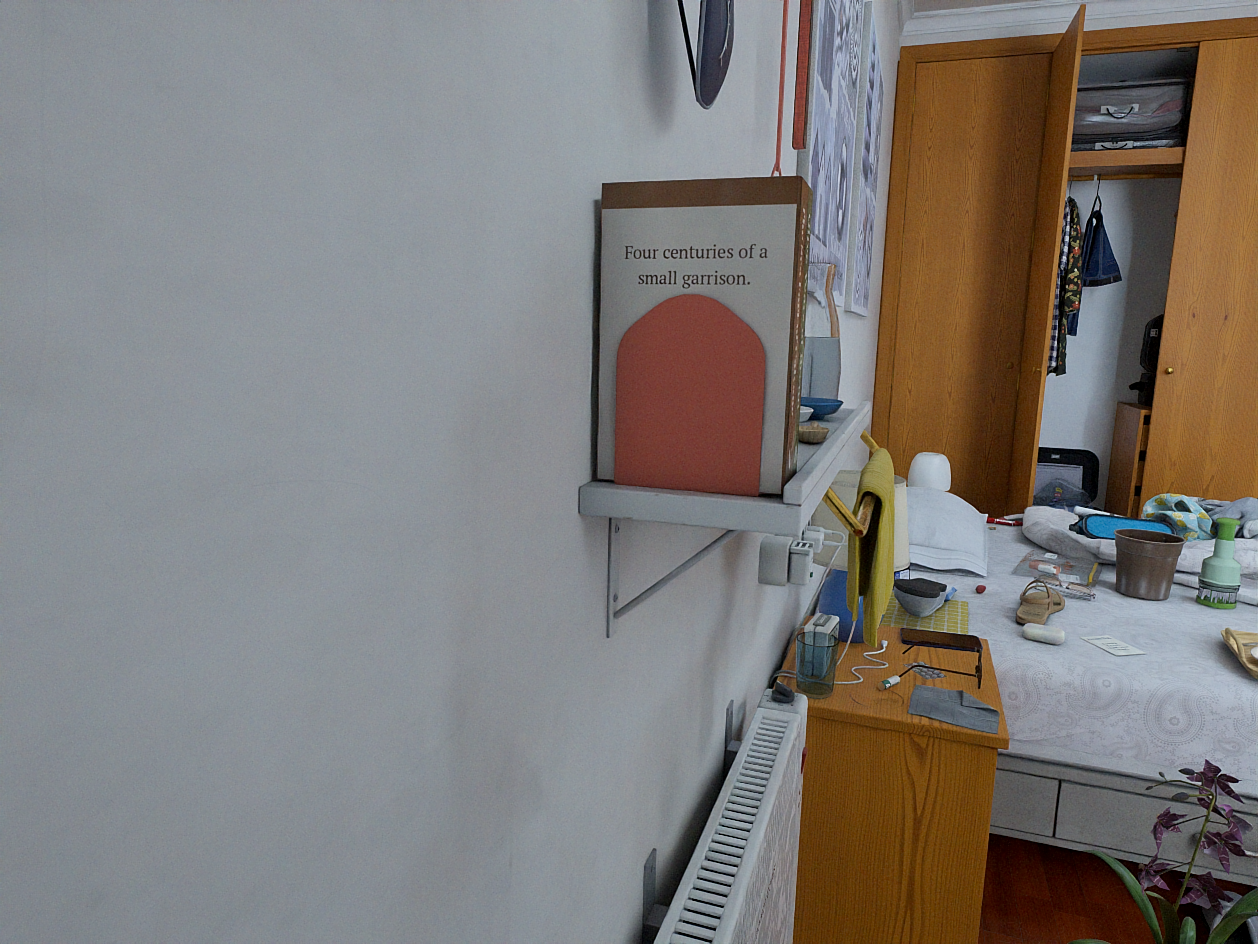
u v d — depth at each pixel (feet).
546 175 1.562
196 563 0.857
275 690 0.982
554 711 1.803
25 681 0.698
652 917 2.639
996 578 7.533
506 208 1.425
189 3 0.798
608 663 2.119
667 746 2.754
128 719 0.795
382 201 1.102
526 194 1.491
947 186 13.353
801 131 3.367
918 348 13.870
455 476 1.333
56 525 0.713
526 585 1.618
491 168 1.366
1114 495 14.315
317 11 0.961
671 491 1.795
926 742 4.341
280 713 0.993
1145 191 14.114
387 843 1.230
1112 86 12.595
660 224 1.742
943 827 4.380
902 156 13.466
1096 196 13.563
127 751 0.797
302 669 1.024
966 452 13.869
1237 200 12.118
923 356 13.863
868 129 7.893
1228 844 4.206
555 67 1.563
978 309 13.477
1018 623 6.343
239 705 0.929
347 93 1.020
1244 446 12.553
